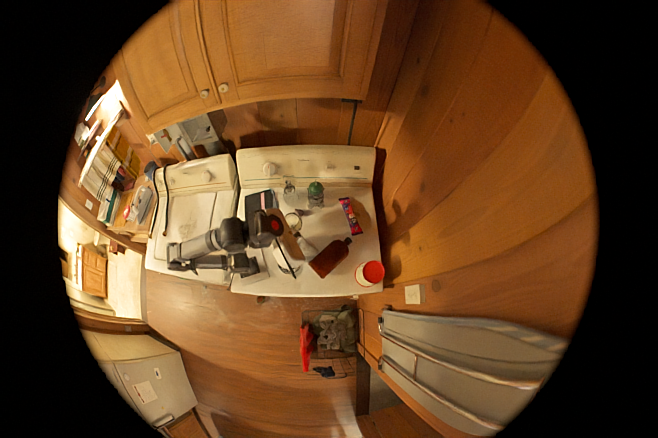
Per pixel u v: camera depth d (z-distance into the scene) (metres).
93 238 1.031
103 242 1.198
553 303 0.077
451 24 0.168
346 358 1.376
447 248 0.455
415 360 0.401
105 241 1.261
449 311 0.405
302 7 0.183
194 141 0.764
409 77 0.530
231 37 0.229
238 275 0.782
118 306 1.104
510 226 0.228
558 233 0.097
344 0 0.166
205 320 1.410
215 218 0.874
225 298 1.531
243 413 0.987
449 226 0.449
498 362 0.131
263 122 0.884
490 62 0.145
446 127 0.408
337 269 0.828
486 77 0.187
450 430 0.125
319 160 0.879
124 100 0.307
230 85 0.377
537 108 0.087
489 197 0.289
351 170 0.919
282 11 0.187
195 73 0.289
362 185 0.980
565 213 0.079
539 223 0.148
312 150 0.850
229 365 1.254
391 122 0.796
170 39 0.121
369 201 0.963
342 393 1.239
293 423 1.014
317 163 0.887
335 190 0.973
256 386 1.196
